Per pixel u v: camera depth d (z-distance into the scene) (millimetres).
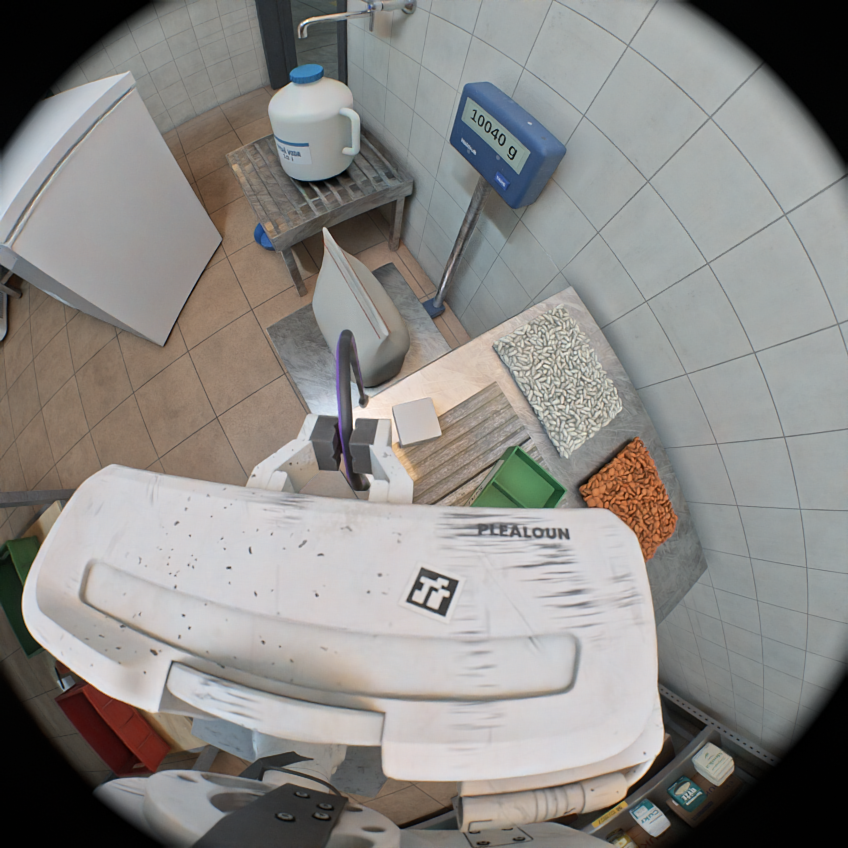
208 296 1133
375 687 60
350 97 617
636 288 498
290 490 113
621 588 75
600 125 348
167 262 905
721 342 391
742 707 545
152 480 94
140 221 695
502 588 77
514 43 332
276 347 1067
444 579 79
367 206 881
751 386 369
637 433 602
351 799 919
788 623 372
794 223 193
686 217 335
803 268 211
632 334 566
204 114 1241
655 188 349
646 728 54
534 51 322
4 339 934
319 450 129
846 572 230
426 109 631
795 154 139
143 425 1041
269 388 1126
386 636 70
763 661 454
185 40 722
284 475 110
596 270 558
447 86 524
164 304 986
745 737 522
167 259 898
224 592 71
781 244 225
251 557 79
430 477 538
